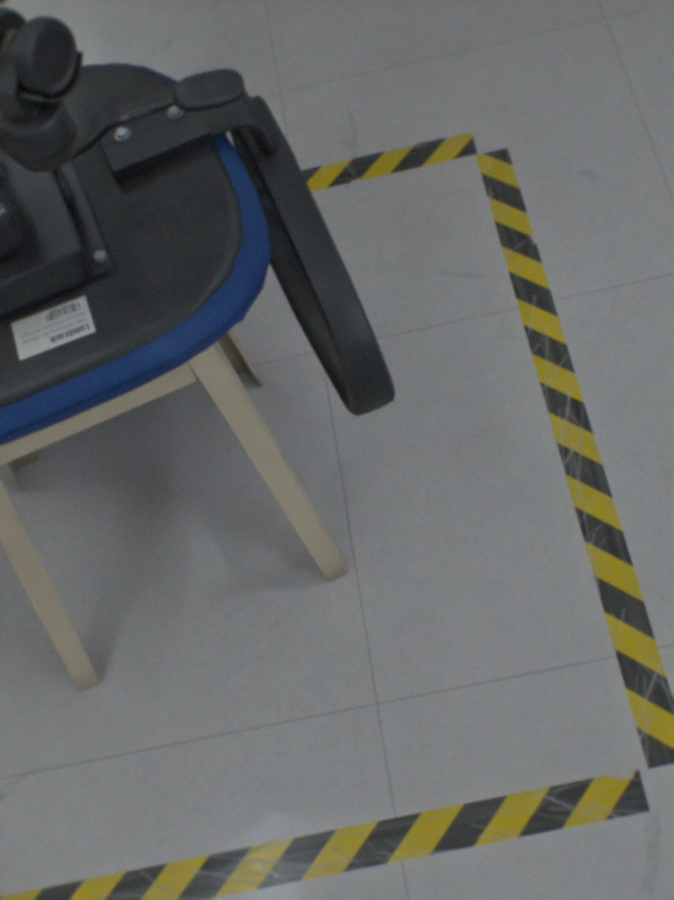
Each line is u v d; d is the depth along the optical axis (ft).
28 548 4.596
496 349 5.839
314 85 6.925
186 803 4.980
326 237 4.229
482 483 5.493
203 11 7.392
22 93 2.887
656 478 5.368
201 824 4.927
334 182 6.534
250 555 5.499
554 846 4.668
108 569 5.579
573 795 4.750
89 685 5.284
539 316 5.893
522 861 4.660
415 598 5.267
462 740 4.928
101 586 5.541
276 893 4.746
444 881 4.669
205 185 4.081
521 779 4.813
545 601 5.166
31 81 2.834
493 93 6.673
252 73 7.054
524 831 4.713
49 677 5.357
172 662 5.300
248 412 4.511
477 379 5.772
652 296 5.848
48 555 5.667
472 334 5.904
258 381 5.906
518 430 5.599
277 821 4.884
